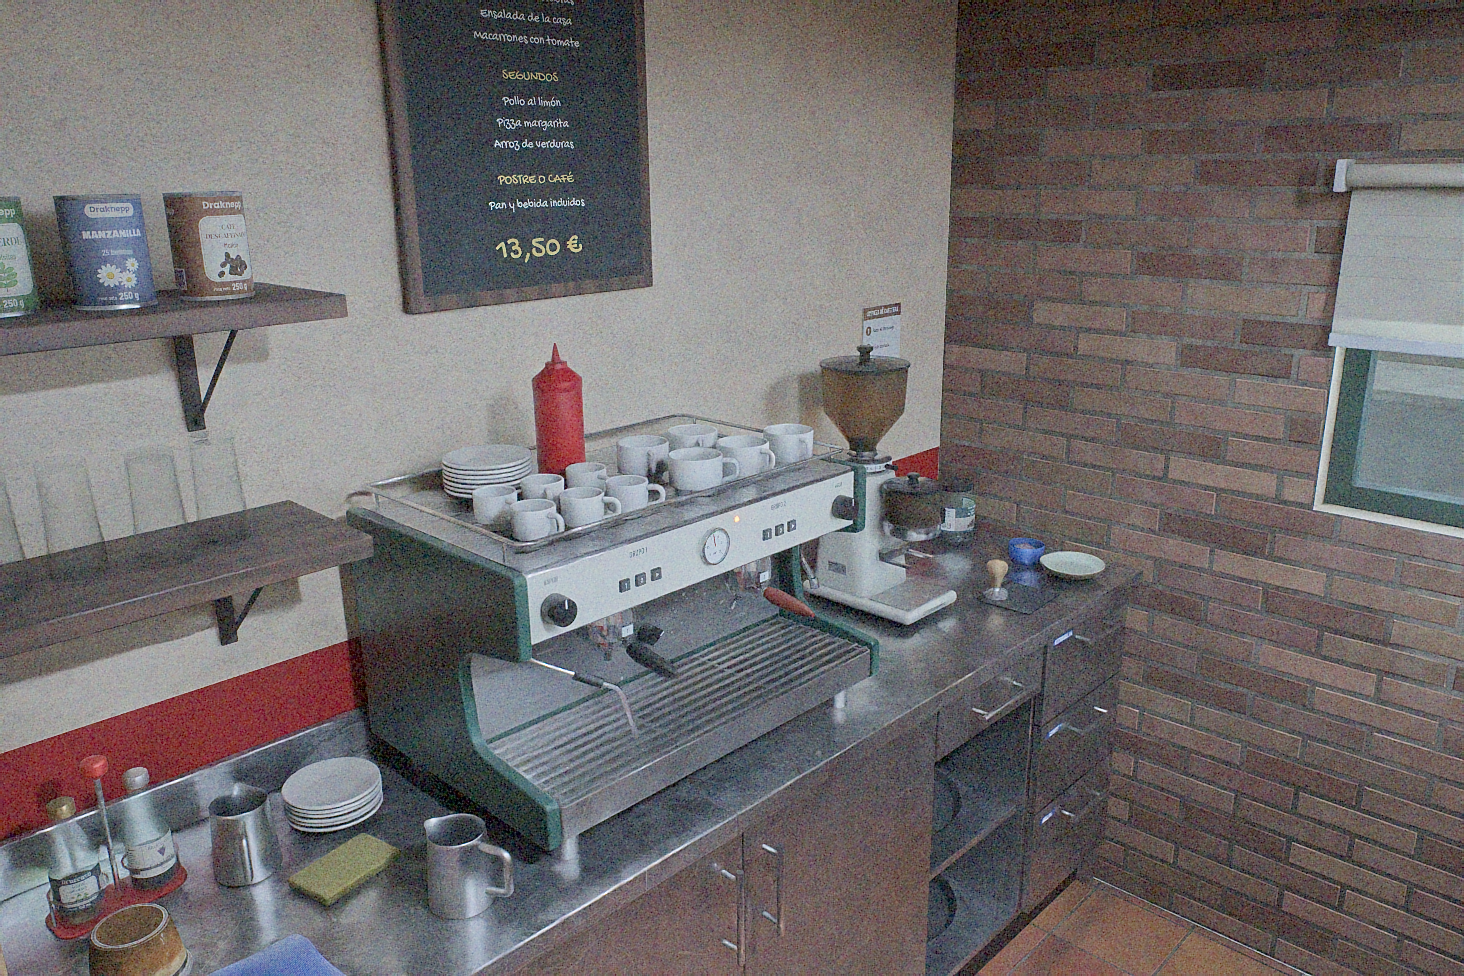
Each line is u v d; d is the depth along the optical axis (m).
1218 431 2.457
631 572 1.566
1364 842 2.423
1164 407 2.529
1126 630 2.719
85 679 1.526
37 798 1.510
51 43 1.357
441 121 1.725
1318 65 2.165
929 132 2.693
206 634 1.637
